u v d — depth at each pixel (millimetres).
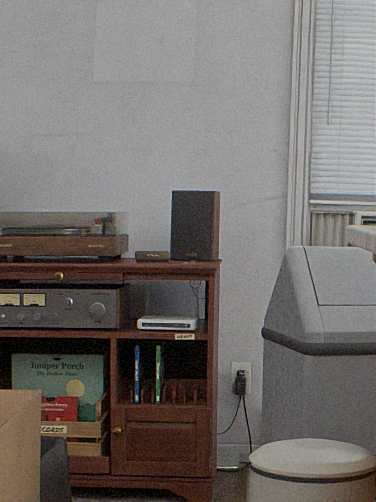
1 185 3735
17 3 3616
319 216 3927
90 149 3740
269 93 3755
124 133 3739
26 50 3652
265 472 2195
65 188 3758
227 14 3689
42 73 3673
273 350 2826
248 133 3776
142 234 3812
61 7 3633
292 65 3719
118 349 3427
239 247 3848
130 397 3548
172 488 3461
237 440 3976
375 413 2679
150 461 3436
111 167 3758
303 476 2156
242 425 3968
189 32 3691
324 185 3854
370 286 2709
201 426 3420
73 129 3721
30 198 3753
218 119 3758
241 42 3713
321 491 2166
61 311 3368
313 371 2600
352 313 2646
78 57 3674
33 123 3704
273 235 3850
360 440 2677
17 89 3676
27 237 3308
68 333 3352
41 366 3556
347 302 2659
